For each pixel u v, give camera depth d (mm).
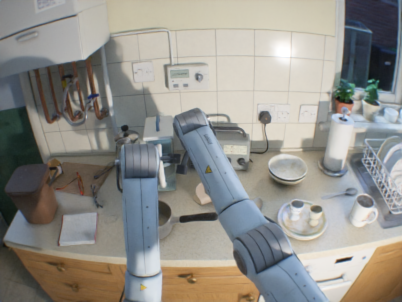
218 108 1217
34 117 1240
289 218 950
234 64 1106
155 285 587
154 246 596
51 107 1221
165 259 859
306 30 1010
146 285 575
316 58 1067
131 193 572
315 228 899
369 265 945
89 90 1177
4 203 1905
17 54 781
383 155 1056
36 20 719
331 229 905
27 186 884
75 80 1037
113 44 1063
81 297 1131
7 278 1653
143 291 572
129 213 577
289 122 1241
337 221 931
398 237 820
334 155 1112
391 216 909
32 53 785
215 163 651
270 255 500
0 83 1344
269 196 1072
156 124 998
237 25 1022
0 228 1937
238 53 1079
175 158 682
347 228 897
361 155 1248
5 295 1514
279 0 949
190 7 986
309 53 1057
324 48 1038
